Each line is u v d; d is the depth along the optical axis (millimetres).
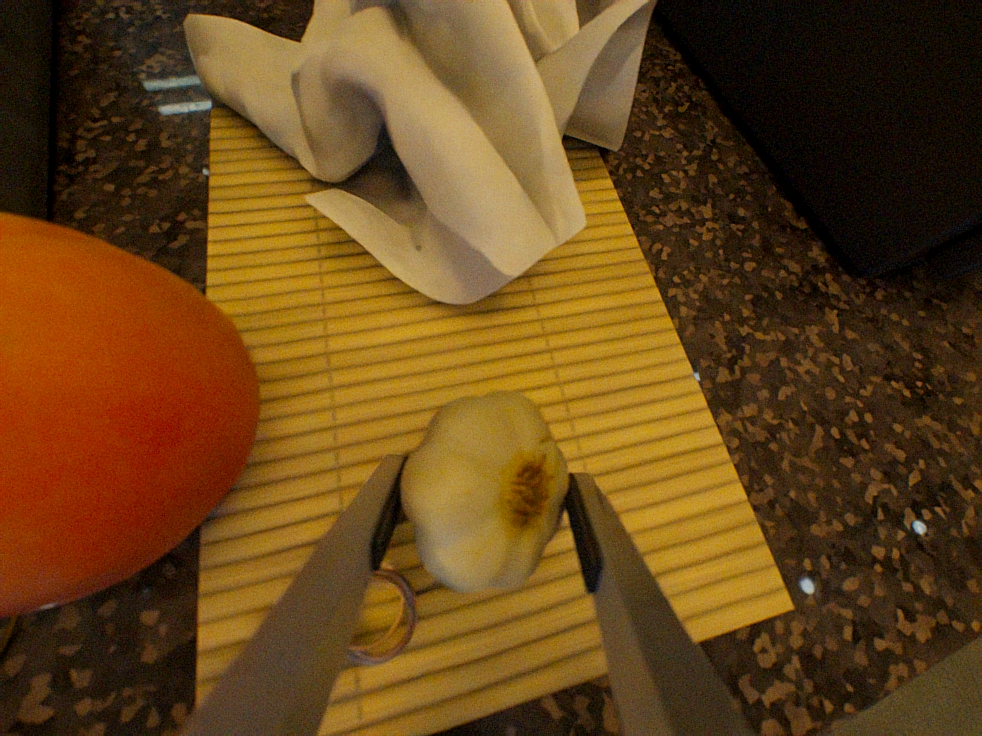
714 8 191
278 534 108
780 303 163
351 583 69
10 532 55
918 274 178
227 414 81
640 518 121
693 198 180
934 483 141
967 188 129
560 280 150
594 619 109
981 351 165
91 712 94
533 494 89
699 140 195
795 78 166
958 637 122
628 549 81
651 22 228
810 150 168
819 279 170
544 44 134
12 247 60
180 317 74
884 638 120
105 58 171
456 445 85
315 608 61
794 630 118
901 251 149
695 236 171
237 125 160
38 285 58
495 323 140
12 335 54
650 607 67
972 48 120
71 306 60
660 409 135
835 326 162
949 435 149
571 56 121
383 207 150
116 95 164
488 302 143
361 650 95
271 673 52
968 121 125
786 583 122
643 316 148
